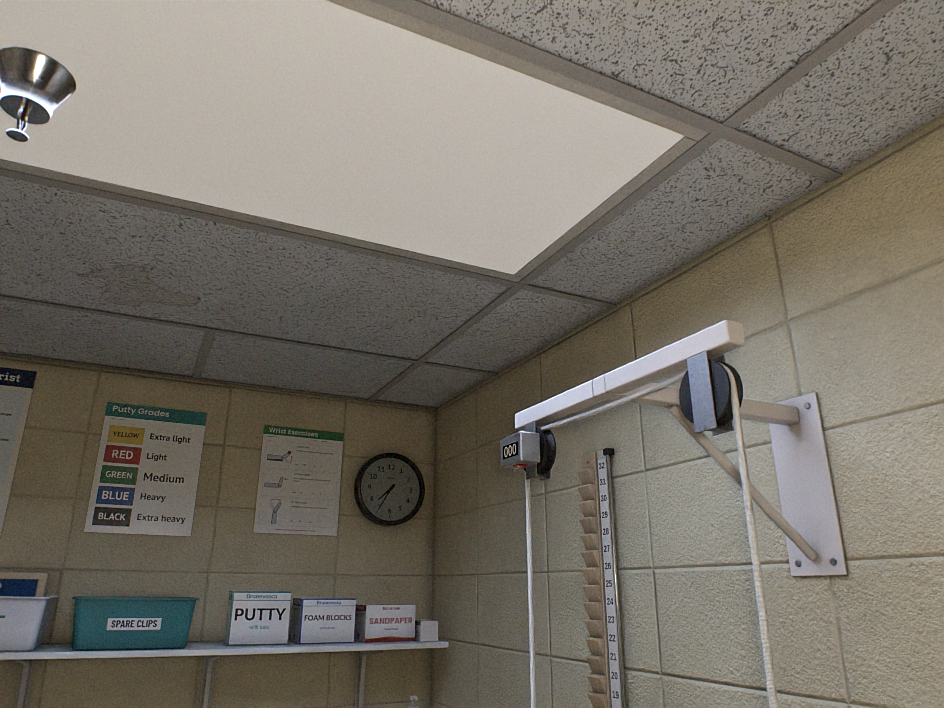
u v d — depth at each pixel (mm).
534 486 1819
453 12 785
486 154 1049
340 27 807
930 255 936
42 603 1620
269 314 1670
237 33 814
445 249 1346
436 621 2091
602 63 863
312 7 778
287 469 2228
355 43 831
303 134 1001
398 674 2187
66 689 1776
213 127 984
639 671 1342
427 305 1618
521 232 1281
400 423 2467
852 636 955
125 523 1963
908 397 936
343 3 770
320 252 1362
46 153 1039
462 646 2058
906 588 897
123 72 875
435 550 2354
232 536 2089
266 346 1893
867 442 982
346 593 2192
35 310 1644
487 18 794
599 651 1438
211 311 1652
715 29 807
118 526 1952
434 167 1082
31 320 1706
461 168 1084
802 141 1013
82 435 1984
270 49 840
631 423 1488
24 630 1589
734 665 1135
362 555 2255
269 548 2127
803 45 828
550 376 1831
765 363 1176
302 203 1183
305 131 995
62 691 1770
